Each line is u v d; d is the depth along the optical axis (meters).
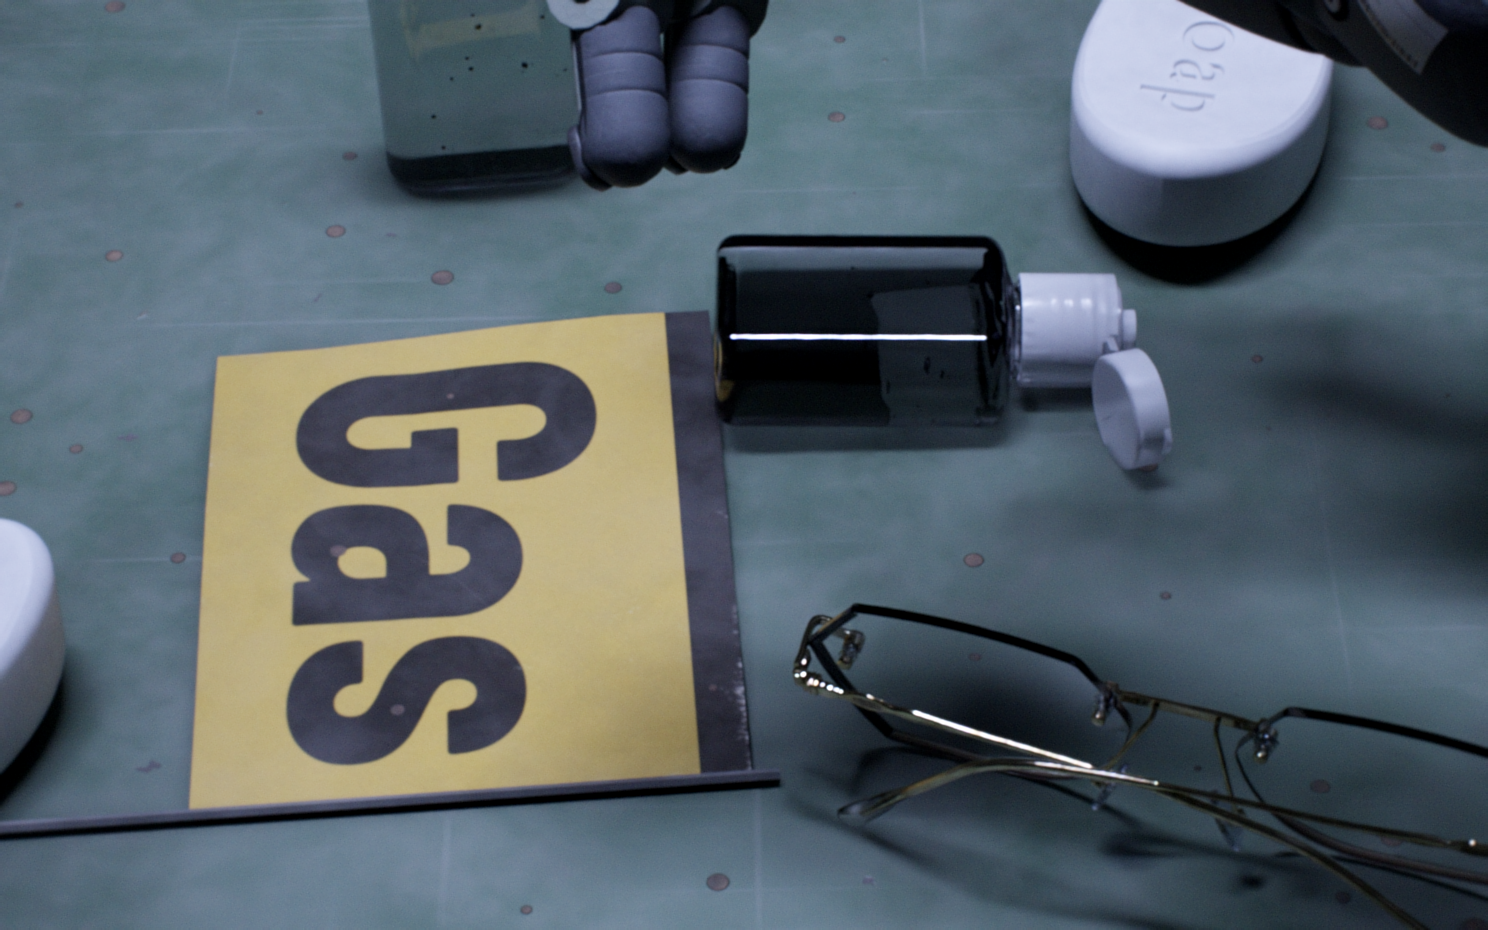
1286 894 0.620
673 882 0.626
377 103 0.796
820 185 0.770
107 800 0.644
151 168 0.781
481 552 0.685
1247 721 0.605
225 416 0.715
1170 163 0.722
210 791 0.642
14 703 0.637
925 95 0.792
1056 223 0.758
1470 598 0.671
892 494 0.697
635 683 0.658
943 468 0.702
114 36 0.819
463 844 0.634
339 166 0.780
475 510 0.694
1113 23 0.766
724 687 0.657
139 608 0.680
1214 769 0.642
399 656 0.664
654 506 0.693
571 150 0.549
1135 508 0.692
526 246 0.757
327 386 0.722
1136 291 0.740
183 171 0.780
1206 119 0.736
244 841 0.636
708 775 0.640
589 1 0.547
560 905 0.623
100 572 0.688
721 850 0.631
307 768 0.645
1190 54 0.758
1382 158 0.771
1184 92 0.748
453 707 0.654
